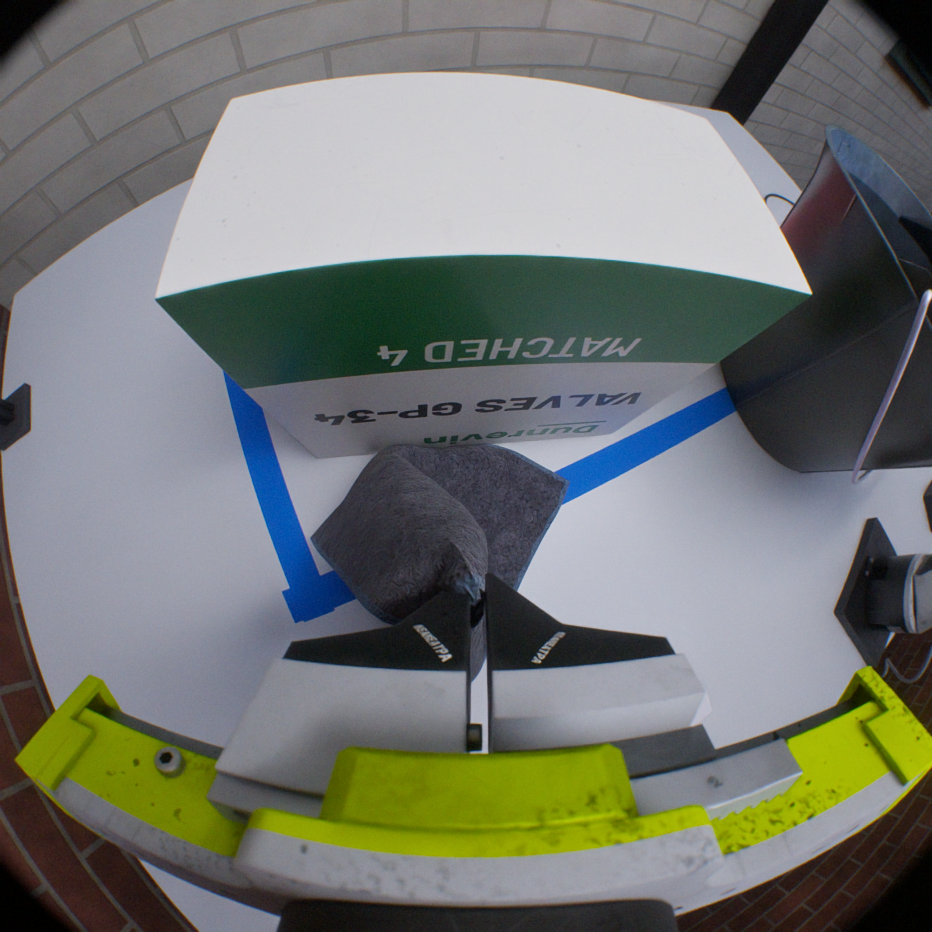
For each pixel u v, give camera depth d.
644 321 0.146
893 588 0.269
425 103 0.120
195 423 0.304
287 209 0.103
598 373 0.197
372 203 0.105
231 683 0.263
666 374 0.204
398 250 0.102
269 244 0.100
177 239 0.098
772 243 0.122
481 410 0.238
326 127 0.113
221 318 0.112
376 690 0.063
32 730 0.234
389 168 0.109
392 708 0.059
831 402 0.228
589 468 0.325
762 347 0.286
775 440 0.320
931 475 0.385
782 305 0.130
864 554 0.321
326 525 0.267
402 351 0.156
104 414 0.297
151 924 0.177
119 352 0.310
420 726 0.056
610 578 0.308
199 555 0.282
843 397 0.214
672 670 0.062
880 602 0.283
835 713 0.053
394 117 0.116
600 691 0.060
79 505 0.276
